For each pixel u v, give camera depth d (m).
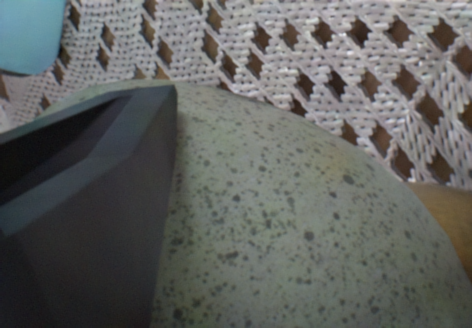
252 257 0.137
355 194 0.147
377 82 0.312
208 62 0.362
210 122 0.150
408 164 0.312
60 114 0.141
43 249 0.074
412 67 0.297
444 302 0.145
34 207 0.081
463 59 0.286
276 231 0.139
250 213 0.140
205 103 0.154
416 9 0.289
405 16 0.293
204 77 0.366
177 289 0.136
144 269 0.101
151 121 0.126
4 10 0.391
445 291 0.147
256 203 0.141
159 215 0.115
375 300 0.138
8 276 0.068
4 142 0.129
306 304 0.135
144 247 0.104
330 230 0.141
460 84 0.286
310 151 0.150
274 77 0.340
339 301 0.136
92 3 0.403
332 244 0.140
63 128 0.138
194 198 0.141
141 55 0.389
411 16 0.294
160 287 0.136
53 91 0.443
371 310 0.138
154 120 0.127
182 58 0.372
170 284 0.136
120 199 0.100
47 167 0.132
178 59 0.377
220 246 0.137
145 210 0.109
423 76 0.295
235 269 0.136
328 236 0.140
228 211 0.140
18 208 0.081
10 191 0.128
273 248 0.138
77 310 0.078
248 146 0.147
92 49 0.415
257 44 0.344
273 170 0.145
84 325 0.078
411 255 0.145
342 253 0.140
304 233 0.140
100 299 0.084
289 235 0.139
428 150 0.301
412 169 0.308
